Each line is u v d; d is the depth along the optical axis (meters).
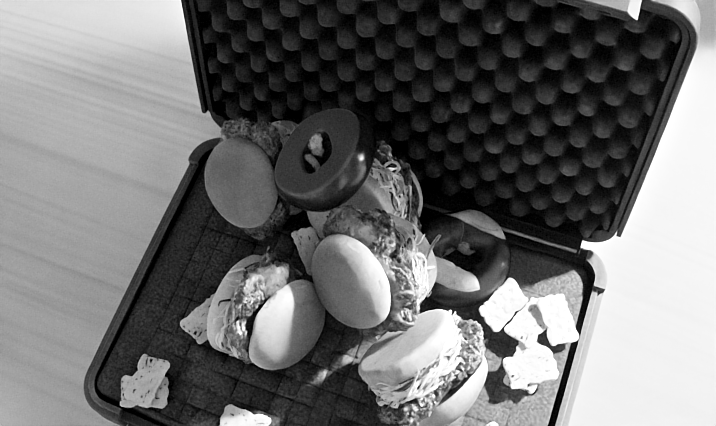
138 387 0.873
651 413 0.929
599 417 0.931
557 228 0.941
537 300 0.897
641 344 0.966
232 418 0.863
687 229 1.030
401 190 0.864
